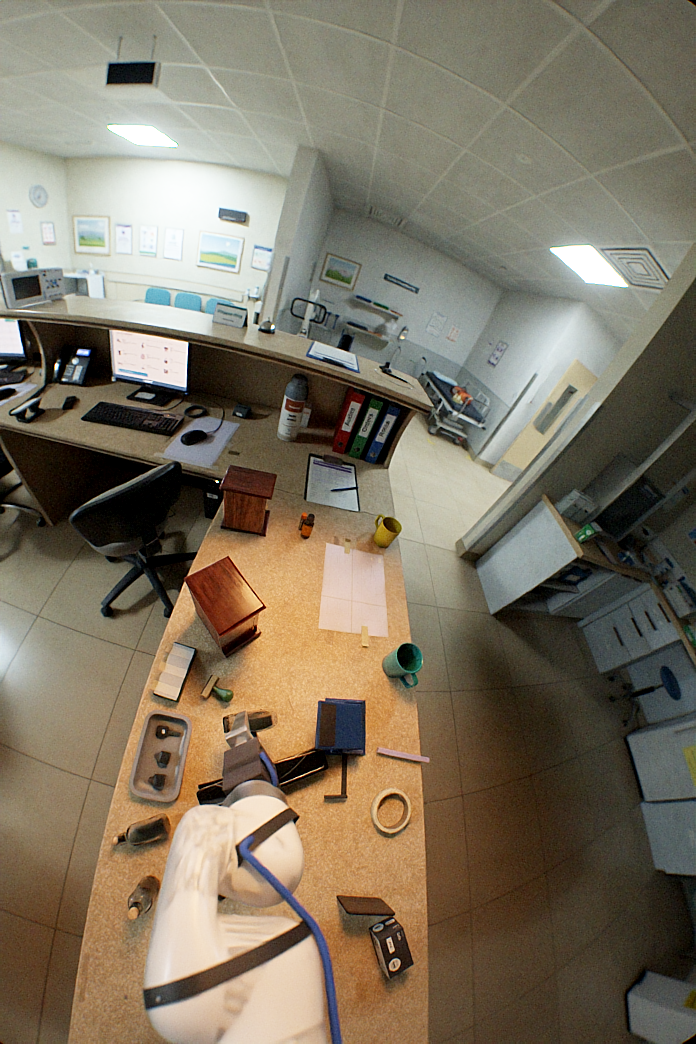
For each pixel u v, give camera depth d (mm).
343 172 1725
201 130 1176
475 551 2239
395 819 414
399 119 812
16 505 1035
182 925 70
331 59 461
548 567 1554
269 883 123
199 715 452
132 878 212
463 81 434
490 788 1067
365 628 722
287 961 68
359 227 3170
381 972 186
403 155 1182
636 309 1486
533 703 1512
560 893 649
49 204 1600
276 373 1248
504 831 904
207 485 1054
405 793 458
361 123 931
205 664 525
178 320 867
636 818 967
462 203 1578
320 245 3252
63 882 340
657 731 1194
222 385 1283
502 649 1761
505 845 850
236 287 3189
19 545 1044
